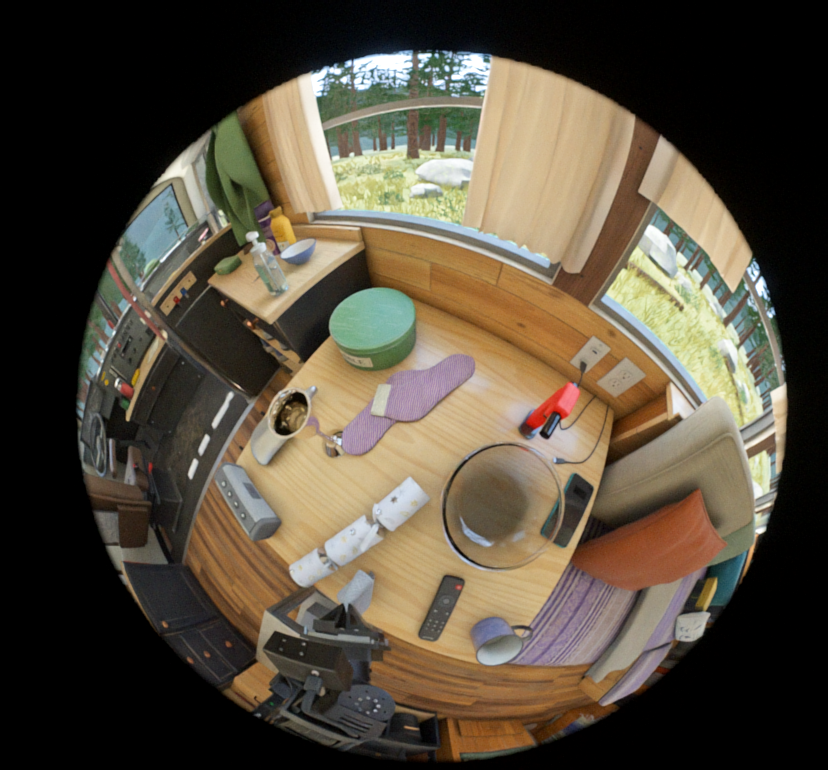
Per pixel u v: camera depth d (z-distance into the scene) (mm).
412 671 529
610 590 367
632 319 289
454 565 327
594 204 138
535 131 88
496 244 337
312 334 495
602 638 275
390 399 426
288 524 335
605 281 248
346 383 456
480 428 428
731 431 91
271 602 625
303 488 367
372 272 549
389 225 395
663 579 187
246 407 1048
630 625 238
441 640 257
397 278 524
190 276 376
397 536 345
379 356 422
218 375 769
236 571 657
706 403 158
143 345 512
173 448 875
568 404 282
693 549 131
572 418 442
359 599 240
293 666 52
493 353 498
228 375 838
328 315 510
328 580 299
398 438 415
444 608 279
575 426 435
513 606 288
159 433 853
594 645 268
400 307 434
